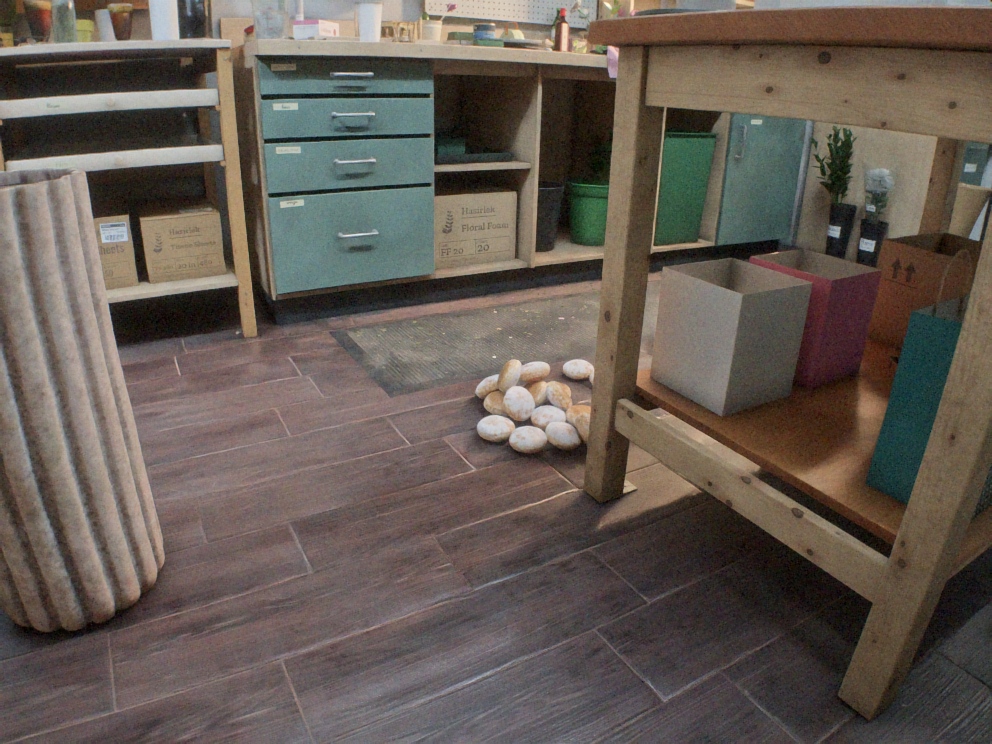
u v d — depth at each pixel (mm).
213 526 1219
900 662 799
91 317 863
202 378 1827
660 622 1032
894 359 1310
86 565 913
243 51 1981
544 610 1054
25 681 851
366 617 1025
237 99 2180
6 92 1976
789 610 1055
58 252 806
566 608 1059
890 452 915
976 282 642
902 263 1442
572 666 947
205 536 1194
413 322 2288
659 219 2940
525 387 1712
